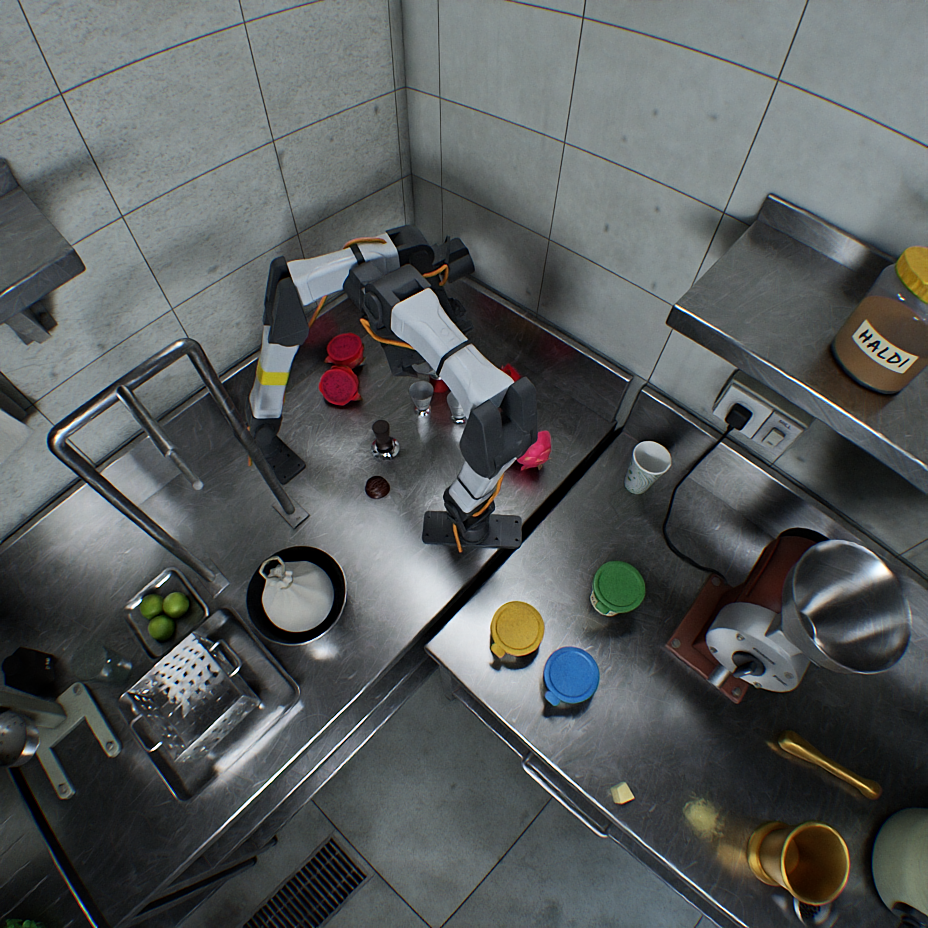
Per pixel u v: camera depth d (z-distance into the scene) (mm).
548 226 952
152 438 534
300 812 1426
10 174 542
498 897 1300
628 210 807
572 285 1010
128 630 894
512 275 1115
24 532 854
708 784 762
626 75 653
